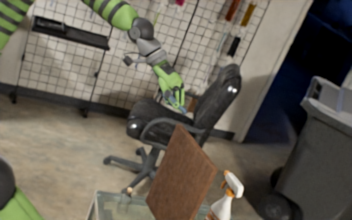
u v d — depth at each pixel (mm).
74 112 3808
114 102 3938
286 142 4978
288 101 6313
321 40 9227
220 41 3672
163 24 3535
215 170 1266
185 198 1362
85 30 3404
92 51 3641
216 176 3762
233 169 3979
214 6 3565
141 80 3749
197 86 4057
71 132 3519
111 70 3770
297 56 9189
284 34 3990
